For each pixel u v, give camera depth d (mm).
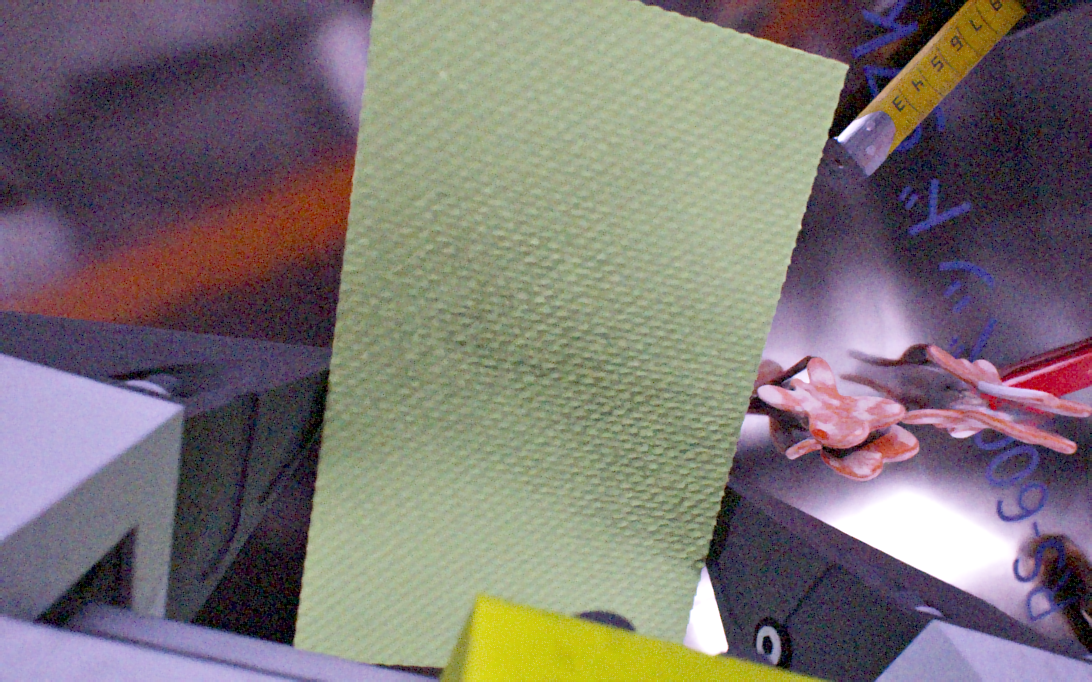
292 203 175
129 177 169
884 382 206
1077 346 212
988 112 194
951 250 200
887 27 186
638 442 91
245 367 68
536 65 75
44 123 164
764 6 180
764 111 81
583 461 90
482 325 83
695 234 84
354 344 81
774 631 76
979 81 192
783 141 82
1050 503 221
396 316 81
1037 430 169
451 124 76
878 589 65
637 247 84
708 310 87
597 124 79
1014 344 209
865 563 77
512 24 74
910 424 209
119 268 172
